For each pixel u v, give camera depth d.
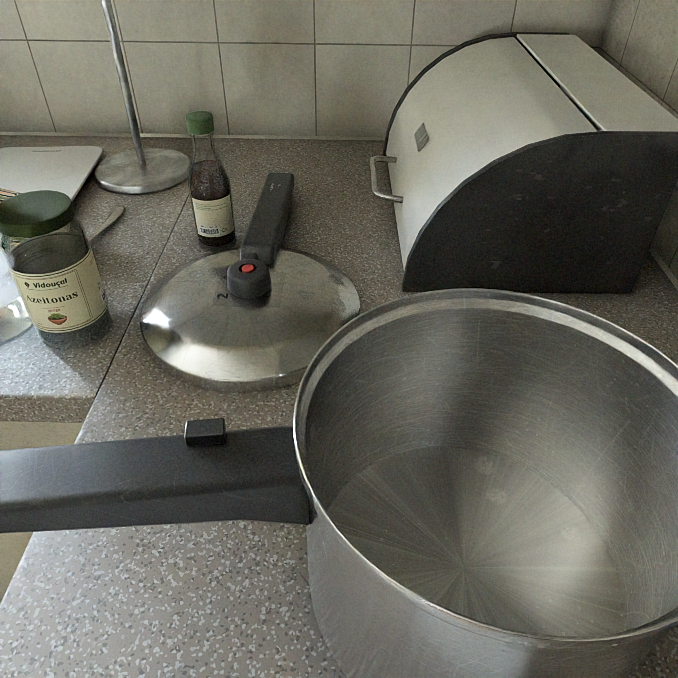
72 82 0.945
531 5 0.860
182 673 0.357
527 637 0.217
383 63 0.917
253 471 0.287
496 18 0.872
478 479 0.458
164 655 0.365
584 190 0.576
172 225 0.770
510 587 0.392
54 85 0.949
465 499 0.444
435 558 0.408
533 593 0.389
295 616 0.383
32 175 0.841
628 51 0.802
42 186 0.815
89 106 0.970
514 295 0.382
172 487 0.280
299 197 0.833
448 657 0.254
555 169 0.561
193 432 0.295
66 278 0.534
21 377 0.551
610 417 0.382
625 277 0.644
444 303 0.387
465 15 0.871
